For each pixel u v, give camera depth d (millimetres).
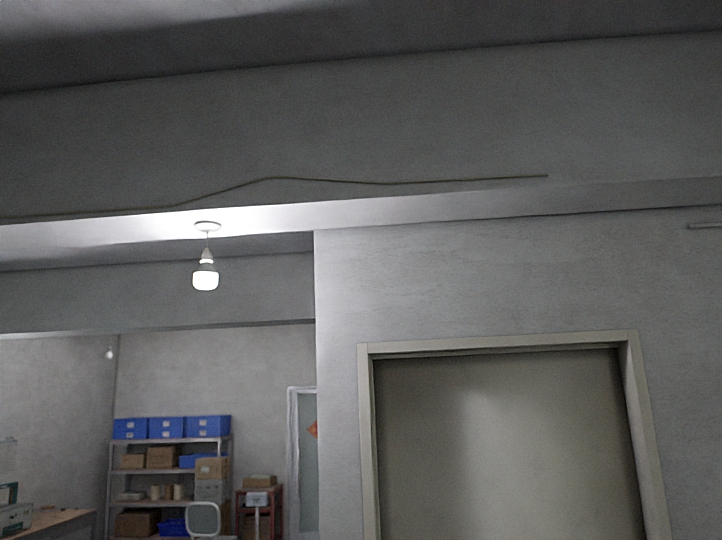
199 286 1807
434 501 1823
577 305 1860
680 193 1771
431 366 1945
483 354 1939
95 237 1976
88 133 1874
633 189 1720
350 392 1850
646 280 1861
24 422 5794
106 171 1826
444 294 1912
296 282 4160
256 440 7360
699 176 1636
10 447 5552
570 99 1743
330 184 1738
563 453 1827
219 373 7653
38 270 4386
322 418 1836
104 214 1783
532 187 1676
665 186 1704
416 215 1887
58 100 1924
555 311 1861
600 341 1816
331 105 1815
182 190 1780
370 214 1858
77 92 1926
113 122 1877
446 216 1910
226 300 4172
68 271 4359
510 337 1846
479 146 1727
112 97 1905
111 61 1813
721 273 1844
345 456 1796
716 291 1829
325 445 1811
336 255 1987
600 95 1737
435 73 1813
